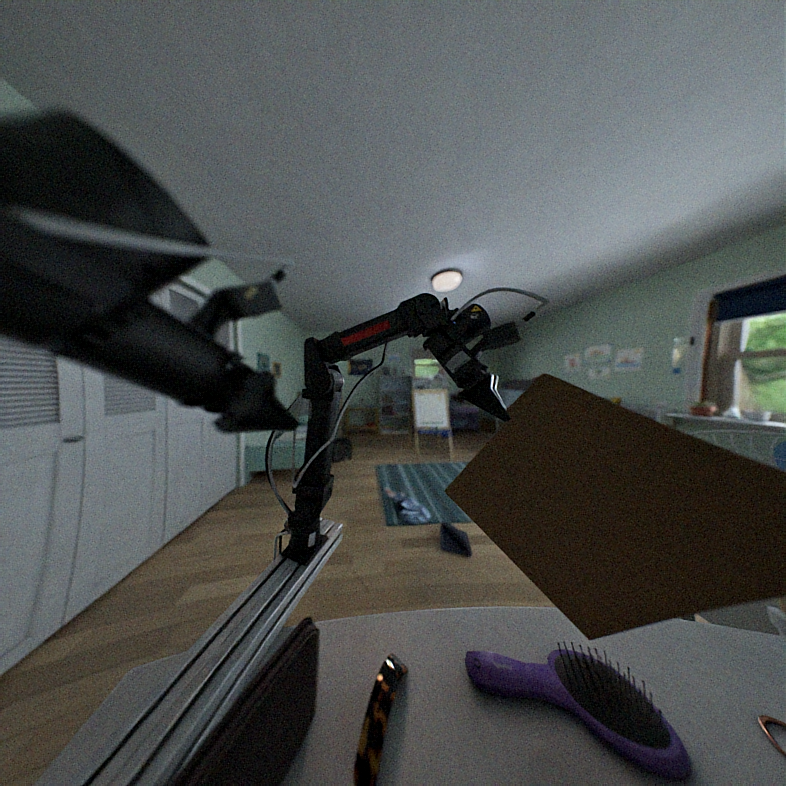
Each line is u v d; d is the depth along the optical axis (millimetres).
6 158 109
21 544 1018
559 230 1683
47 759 846
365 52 834
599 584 278
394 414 4746
